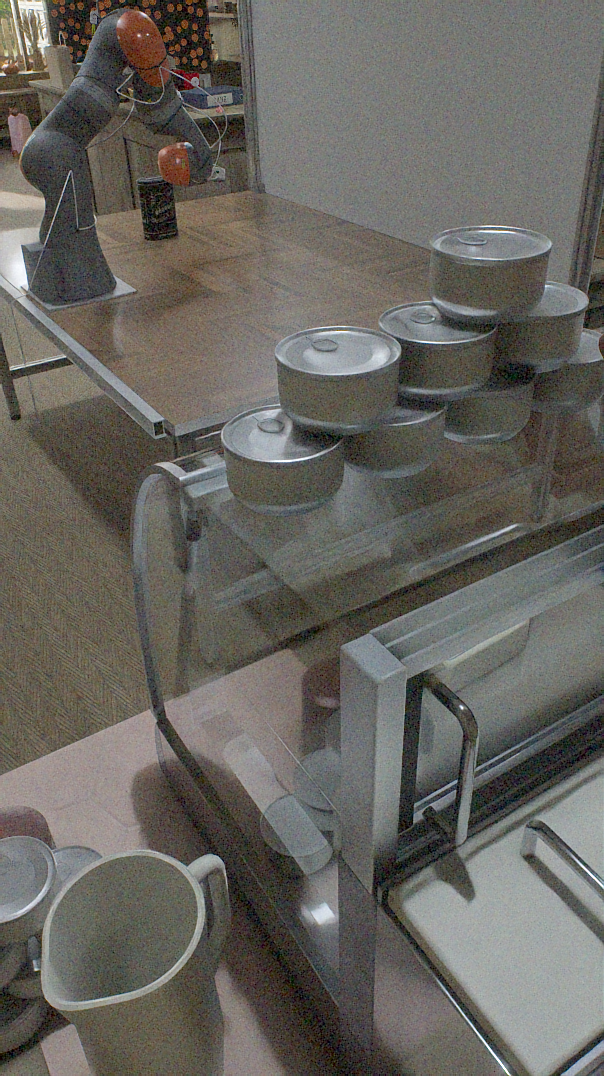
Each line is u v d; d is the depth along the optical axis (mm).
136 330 2318
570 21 2133
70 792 1059
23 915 714
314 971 756
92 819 1024
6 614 2489
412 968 546
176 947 712
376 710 466
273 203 3492
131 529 803
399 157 2852
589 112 2174
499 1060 481
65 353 2296
